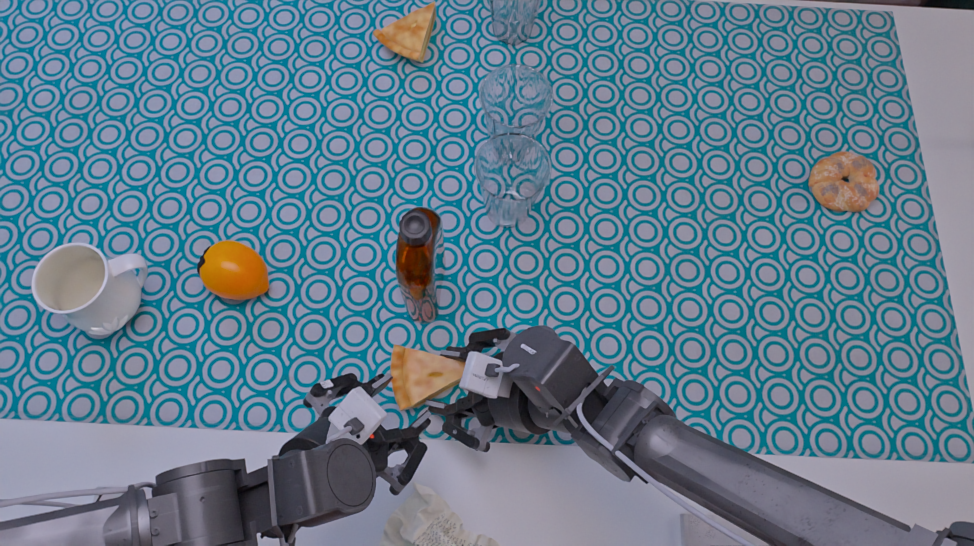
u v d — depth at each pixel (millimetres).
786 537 449
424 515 782
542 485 802
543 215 920
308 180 930
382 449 671
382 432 679
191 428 814
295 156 942
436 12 1032
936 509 803
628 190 937
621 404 594
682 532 779
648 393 594
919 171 958
